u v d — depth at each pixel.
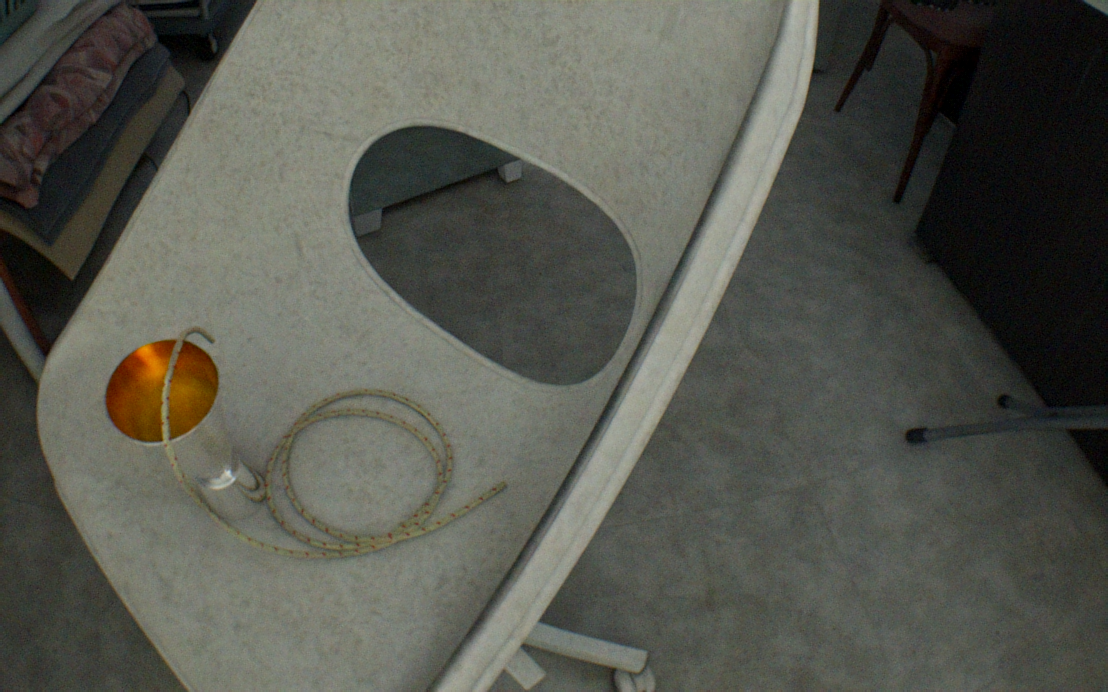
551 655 0.651
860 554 0.767
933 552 0.747
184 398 0.366
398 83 0.614
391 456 0.447
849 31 2.647
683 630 0.684
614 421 0.304
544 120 0.544
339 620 0.316
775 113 0.343
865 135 1.899
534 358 1.143
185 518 0.362
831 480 0.899
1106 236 0.868
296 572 0.344
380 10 0.601
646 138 0.480
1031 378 1.004
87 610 0.569
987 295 1.165
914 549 0.759
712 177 0.408
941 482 0.864
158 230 0.515
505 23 0.550
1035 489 0.809
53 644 0.500
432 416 0.482
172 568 0.324
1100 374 0.829
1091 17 0.925
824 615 0.683
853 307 1.265
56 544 0.644
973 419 0.974
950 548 0.747
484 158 1.528
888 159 1.783
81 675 0.476
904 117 2.010
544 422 0.466
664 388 0.309
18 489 0.702
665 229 0.457
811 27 0.359
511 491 0.414
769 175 0.335
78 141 1.036
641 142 0.484
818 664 0.613
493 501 0.408
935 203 1.366
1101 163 0.894
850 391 1.068
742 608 0.709
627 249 1.426
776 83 0.347
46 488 0.724
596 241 1.446
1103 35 0.896
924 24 1.525
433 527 0.387
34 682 0.435
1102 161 0.892
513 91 0.558
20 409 0.838
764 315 1.253
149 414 0.342
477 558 0.362
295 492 0.404
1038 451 0.880
